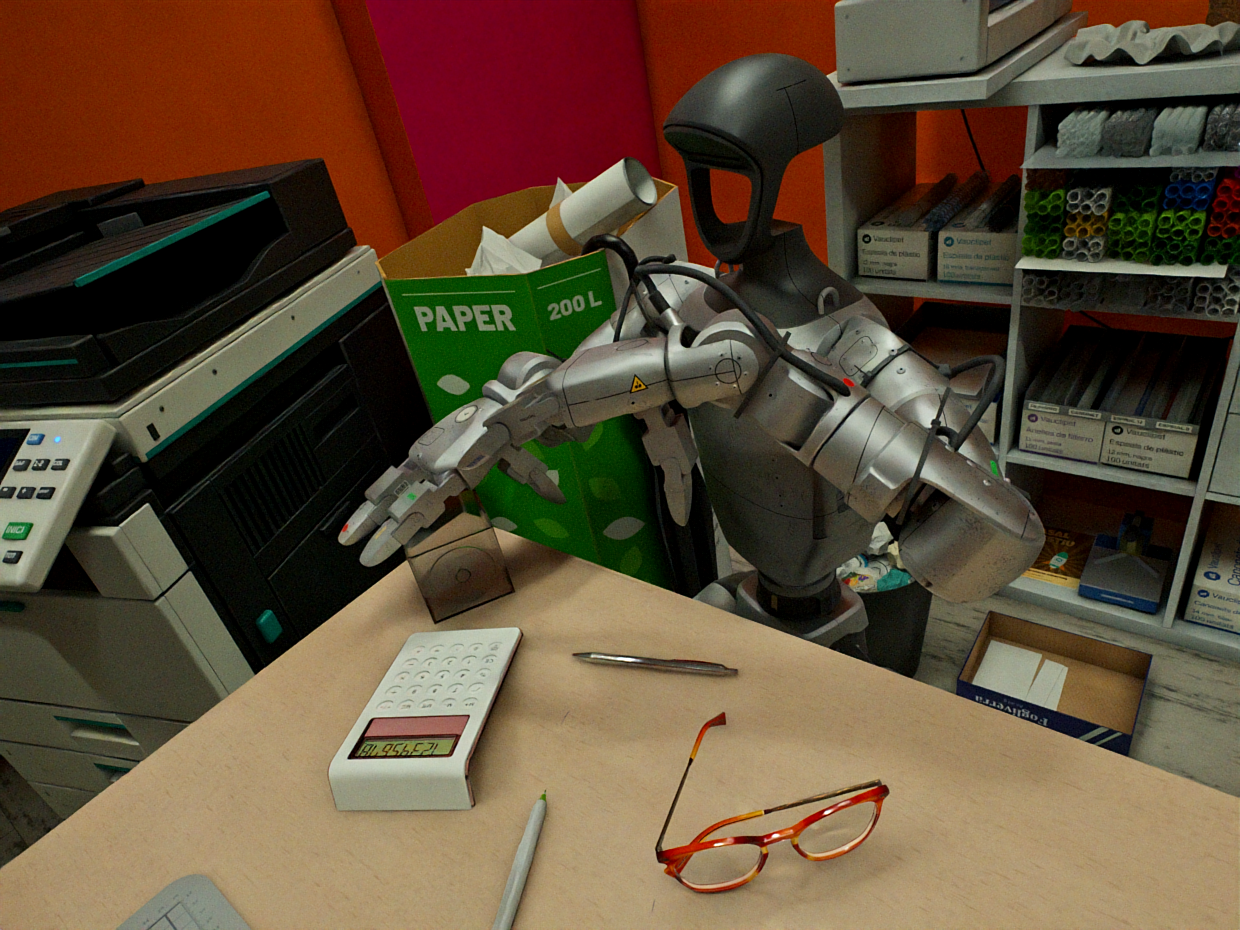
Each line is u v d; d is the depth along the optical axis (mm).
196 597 1055
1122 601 1751
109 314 1170
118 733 1274
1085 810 468
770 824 497
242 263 1285
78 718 1246
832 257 1705
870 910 444
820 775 519
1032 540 467
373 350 1415
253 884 528
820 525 753
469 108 1969
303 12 1743
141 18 1574
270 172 1257
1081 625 1790
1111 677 1660
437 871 511
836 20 1353
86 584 1027
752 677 597
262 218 1233
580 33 2196
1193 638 1669
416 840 533
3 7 1448
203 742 644
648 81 2450
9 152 1518
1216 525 1770
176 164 1690
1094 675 1672
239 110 1729
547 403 535
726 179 2467
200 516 1063
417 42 1821
